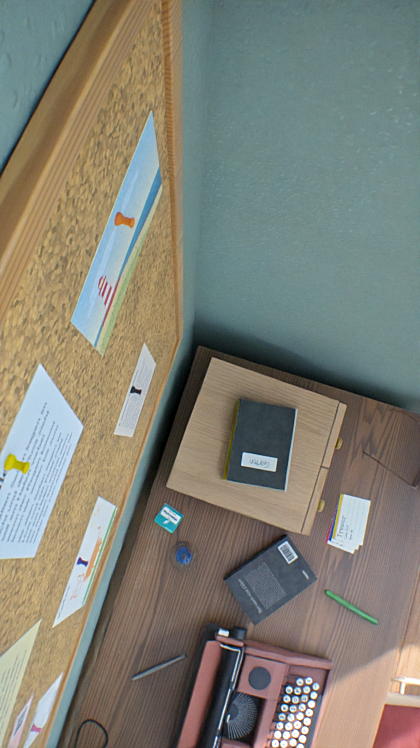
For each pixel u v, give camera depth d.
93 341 0.366
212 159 0.678
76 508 0.486
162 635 1.133
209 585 1.163
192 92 0.492
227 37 0.484
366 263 0.799
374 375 1.266
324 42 0.455
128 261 0.394
